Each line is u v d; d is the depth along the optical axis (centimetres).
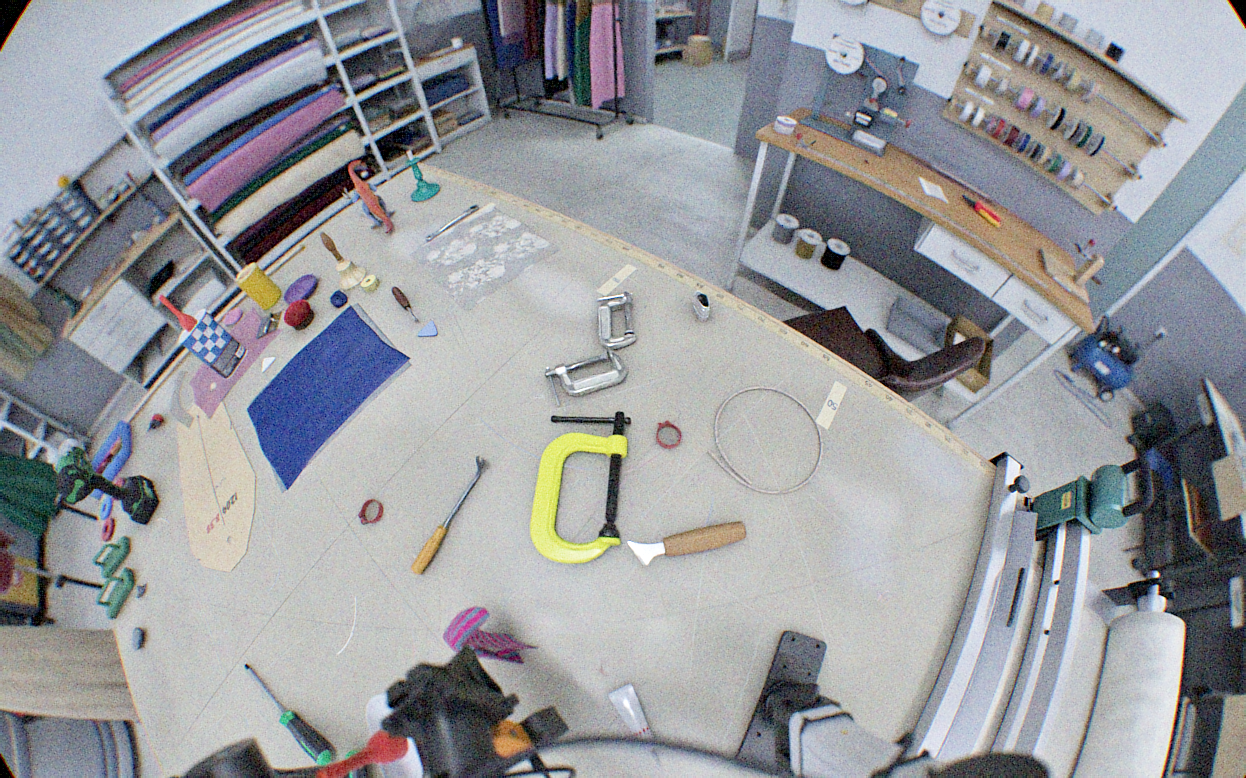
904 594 45.9
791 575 48.8
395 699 21.2
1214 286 74.2
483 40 292.4
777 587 48.0
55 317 99.6
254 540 49.0
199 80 123.9
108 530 43.6
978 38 72.2
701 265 209.7
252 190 188.8
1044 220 100.4
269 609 43.4
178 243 174.7
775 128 123.0
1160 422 124.0
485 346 69.2
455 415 61.9
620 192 250.5
